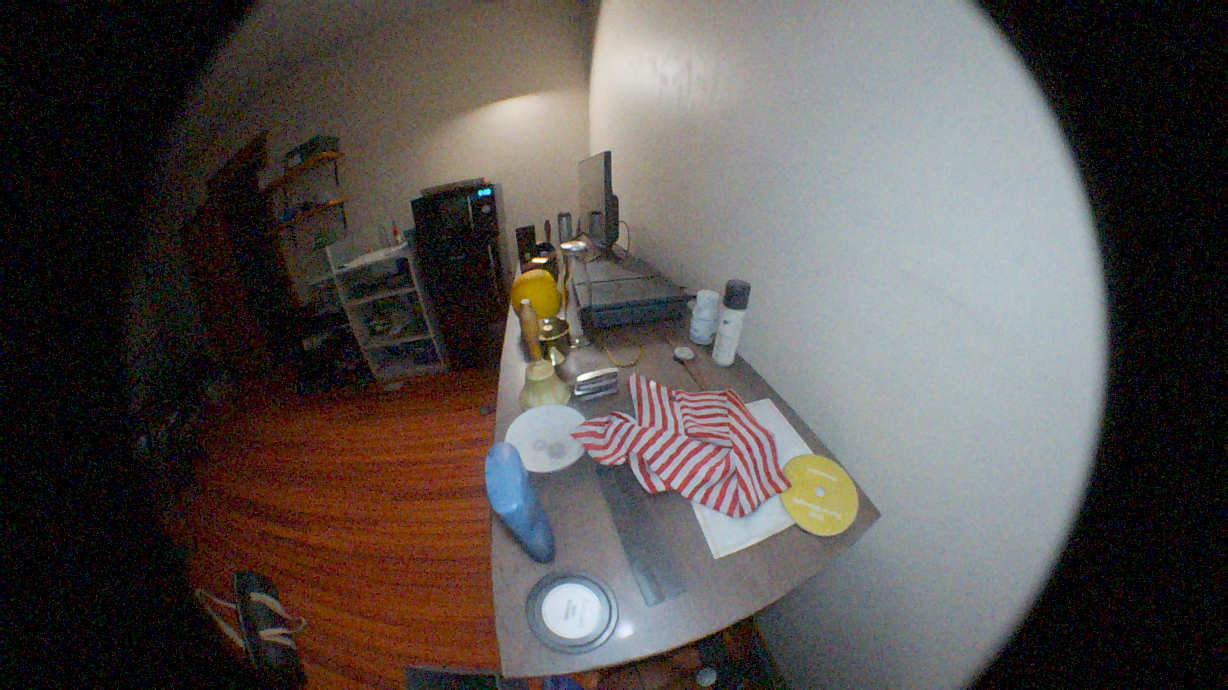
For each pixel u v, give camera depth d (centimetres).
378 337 154.9
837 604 25.7
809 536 21.7
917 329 19.8
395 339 152.2
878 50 11.3
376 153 122.3
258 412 112.3
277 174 78.0
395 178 136.8
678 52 48.4
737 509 25.7
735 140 42.9
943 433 16.1
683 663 49.2
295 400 133.5
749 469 27.8
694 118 52.8
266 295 270.0
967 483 11.7
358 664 26.8
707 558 21.9
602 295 59.9
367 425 127.1
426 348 164.6
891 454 23.1
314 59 54.2
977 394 12.2
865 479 26.8
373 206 140.2
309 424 118.0
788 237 37.8
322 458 100.1
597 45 106.5
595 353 52.3
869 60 13.3
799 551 20.6
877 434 25.6
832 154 25.4
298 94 65.1
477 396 155.3
